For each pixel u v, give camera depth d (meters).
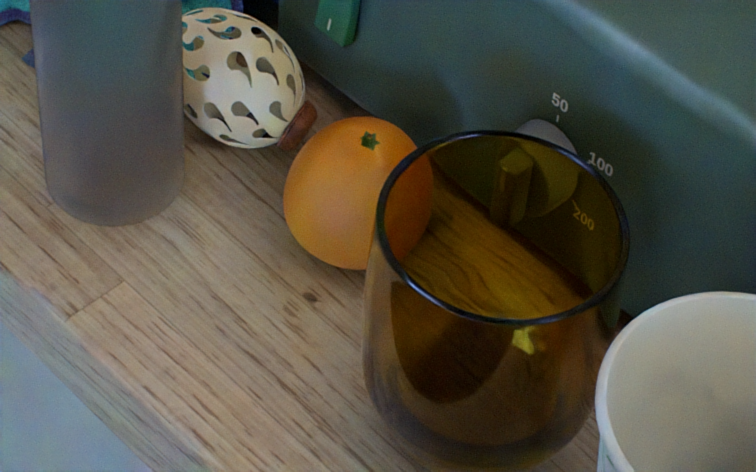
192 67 0.623
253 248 0.617
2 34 0.684
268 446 0.560
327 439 0.564
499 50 0.577
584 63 0.549
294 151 0.651
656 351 0.470
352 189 0.578
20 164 0.637
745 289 0.543
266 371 0.581
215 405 0.570
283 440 0.562
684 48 0.533
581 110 0.561
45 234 0.615
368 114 0.668
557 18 0.549
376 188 0.579
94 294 0.598
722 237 0.540
